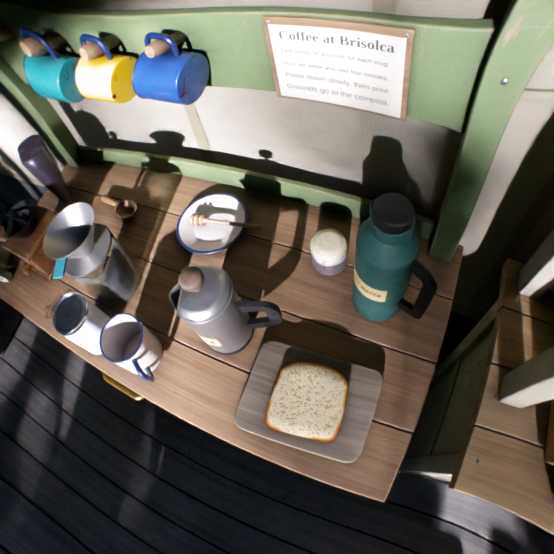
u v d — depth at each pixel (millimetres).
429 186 612
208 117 703
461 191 471
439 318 585
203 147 799
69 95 548
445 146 515
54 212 709
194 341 633
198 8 409
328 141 632
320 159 681
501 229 606
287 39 392
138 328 636
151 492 1309
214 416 570
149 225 765
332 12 347
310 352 577
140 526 1244
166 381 607
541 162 447
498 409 481
